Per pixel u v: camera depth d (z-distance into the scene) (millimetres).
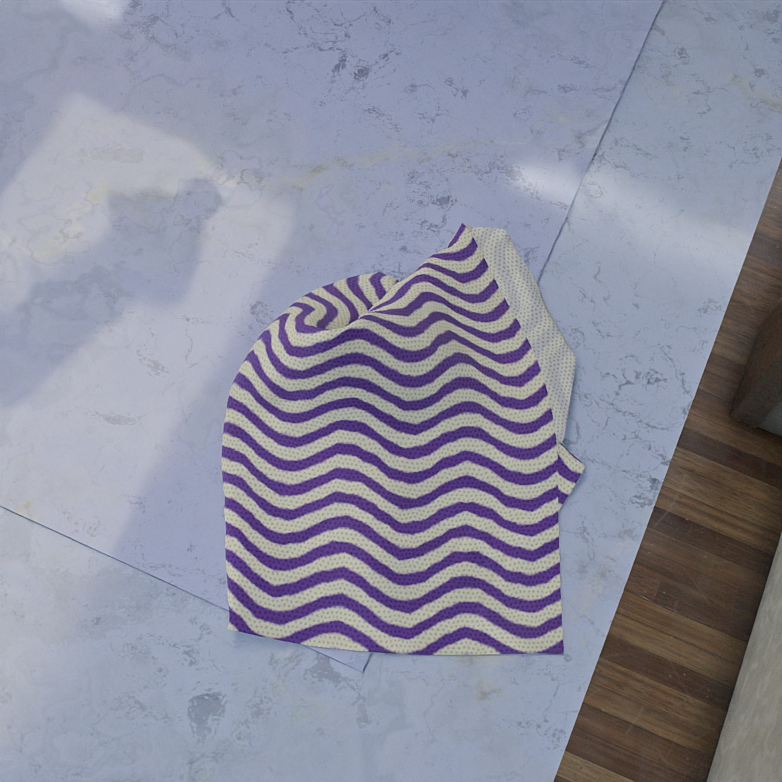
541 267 725
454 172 748
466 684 625
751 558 1580
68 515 643
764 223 1792
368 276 701
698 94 789
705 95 789
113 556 636
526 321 701
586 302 721
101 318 691
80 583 632
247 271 710
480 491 663
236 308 700
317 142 750
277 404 656
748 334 1715
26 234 710
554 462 669
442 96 771
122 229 716
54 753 597
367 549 639
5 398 668
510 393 677
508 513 661
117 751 600
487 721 618
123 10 780
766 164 770
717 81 794
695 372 707
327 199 734
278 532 641
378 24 790
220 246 716
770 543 1591
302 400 651
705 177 763
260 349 659
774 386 1552
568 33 799
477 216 737
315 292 690
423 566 645
